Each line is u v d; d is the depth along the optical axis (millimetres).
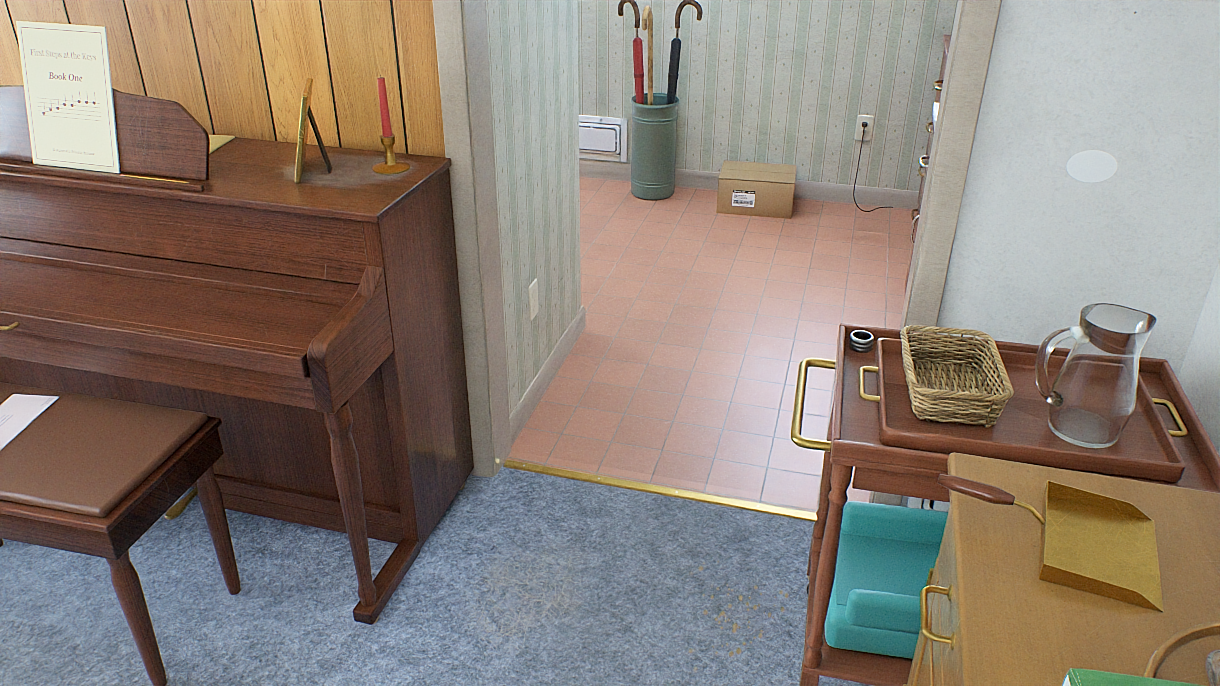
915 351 1775
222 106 2289
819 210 4354
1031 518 1196
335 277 1994
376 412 2167
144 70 2300
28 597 2219
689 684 2004
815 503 2526
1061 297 1963
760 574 2292
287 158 2155
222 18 2175
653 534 2417
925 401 1585
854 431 1603
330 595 2227
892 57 4088
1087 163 1824
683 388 3022
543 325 2929
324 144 2262
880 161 4314
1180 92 1724
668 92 4305
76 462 1852
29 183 2099
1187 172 1785
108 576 2280
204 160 2004
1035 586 1091
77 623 2149
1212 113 1726
